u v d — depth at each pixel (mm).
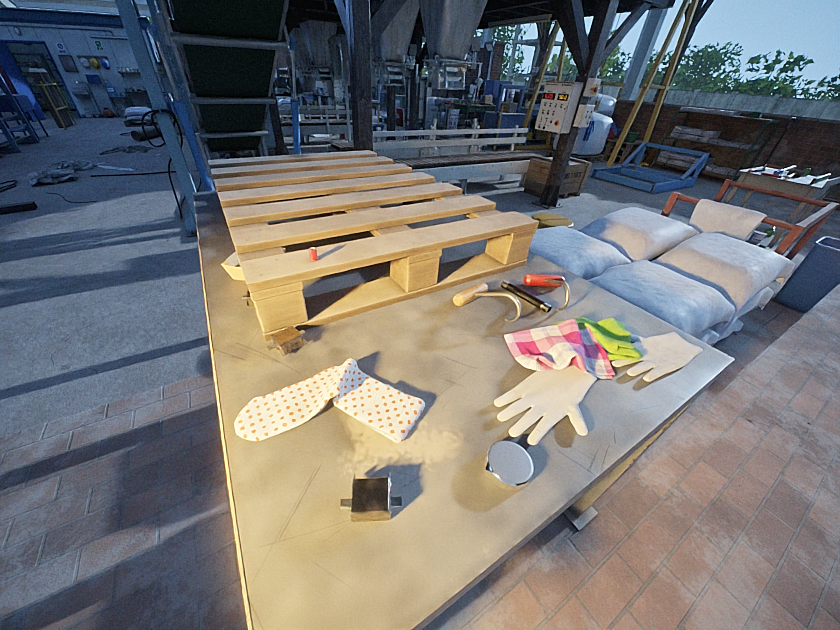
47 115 10859
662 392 595
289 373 594
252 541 377
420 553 376
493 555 377
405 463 464
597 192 5064
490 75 11098
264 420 503
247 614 324
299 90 6797
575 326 672
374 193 1055
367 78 2350
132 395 1543
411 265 753
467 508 418
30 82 11503
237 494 419
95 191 4083
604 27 3141
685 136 6503
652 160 7388
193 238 3021
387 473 451
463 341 689
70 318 1993
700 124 6622
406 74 14853
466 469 461
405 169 1380
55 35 9265
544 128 3808
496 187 4997
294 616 326
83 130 8236
